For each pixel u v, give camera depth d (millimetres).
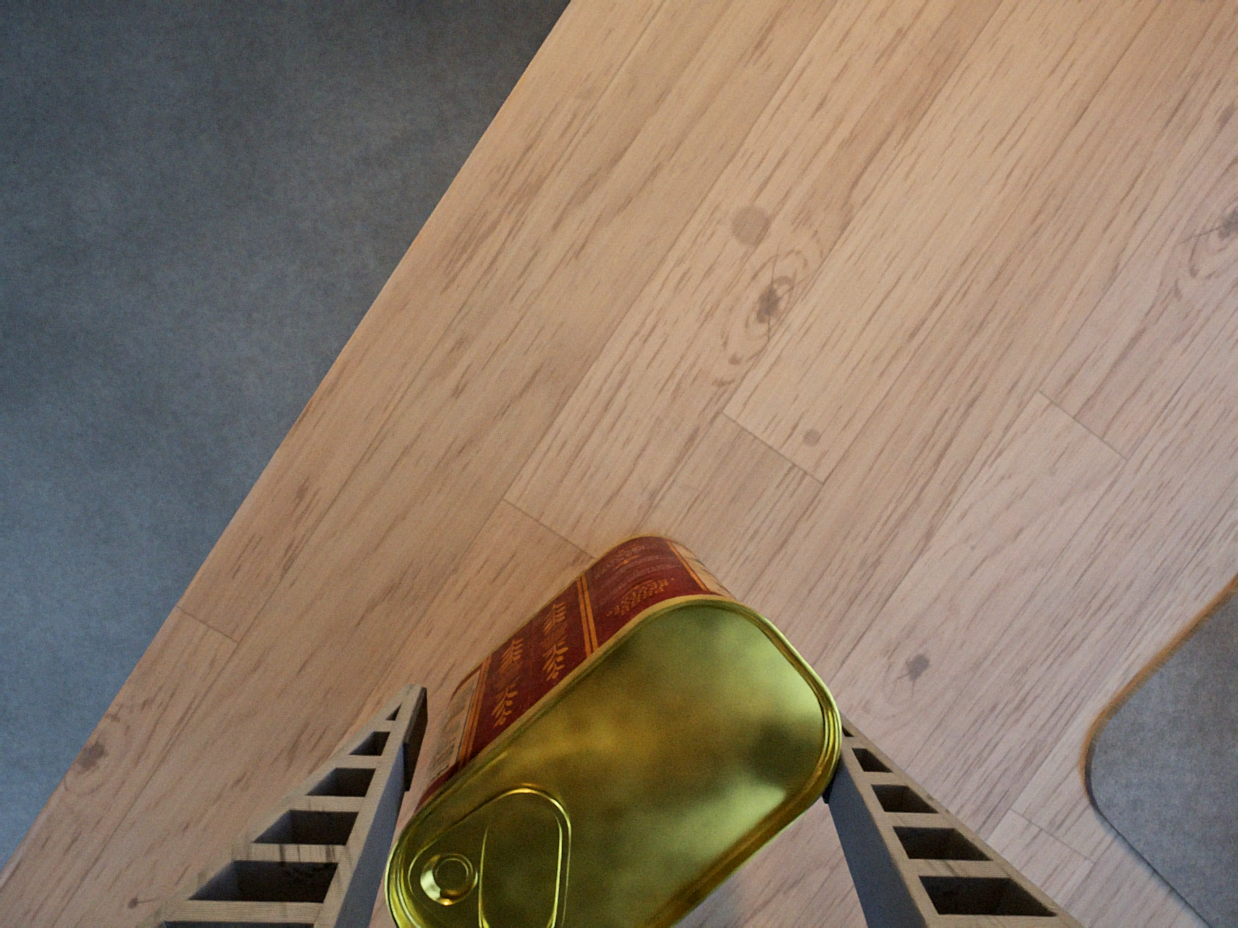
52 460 1053
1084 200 232
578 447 226
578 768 154
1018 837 258
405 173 1053
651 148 217
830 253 226
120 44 997
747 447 231
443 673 230
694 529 233
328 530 221
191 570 1091
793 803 160
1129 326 239
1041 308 235
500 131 212
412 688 169
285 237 1047
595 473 227
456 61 1041
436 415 220
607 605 178
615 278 221
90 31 991
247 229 1041
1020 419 239
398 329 216
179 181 1025
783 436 232
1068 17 225
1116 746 254
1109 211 233
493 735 160
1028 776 255
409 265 214
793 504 235
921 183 226
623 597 174
